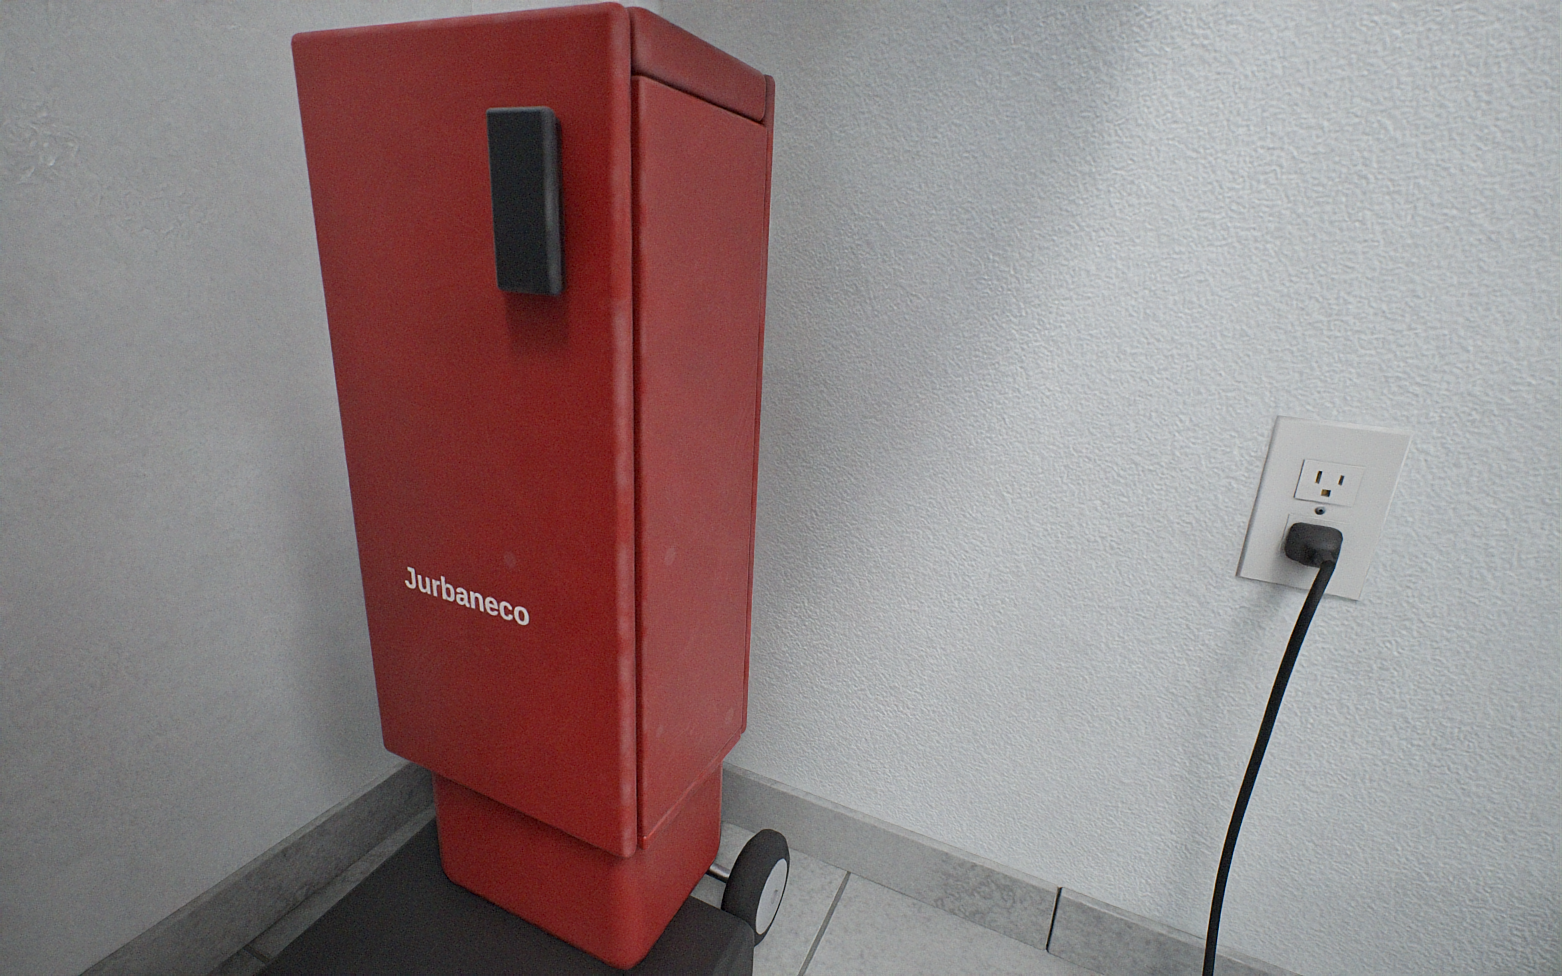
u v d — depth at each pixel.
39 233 0.436
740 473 0.496
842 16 0.542
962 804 0.670
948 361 0.573
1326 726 0.525
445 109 0.364
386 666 0.508
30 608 0.463
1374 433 0.466
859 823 0.710
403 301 0.411
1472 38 0.406
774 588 0.697
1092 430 0.541
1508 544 0.455
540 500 0.405
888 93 0.542
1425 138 0.424
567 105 0.334
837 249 0.588
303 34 0.393
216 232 0.520
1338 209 0.449
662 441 0.400
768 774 0.760
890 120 0.546
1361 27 0.424
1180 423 0.516
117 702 0.515
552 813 0.471
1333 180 0.447
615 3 0.316
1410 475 0.467
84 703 0.497
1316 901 0.559
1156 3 0.461
